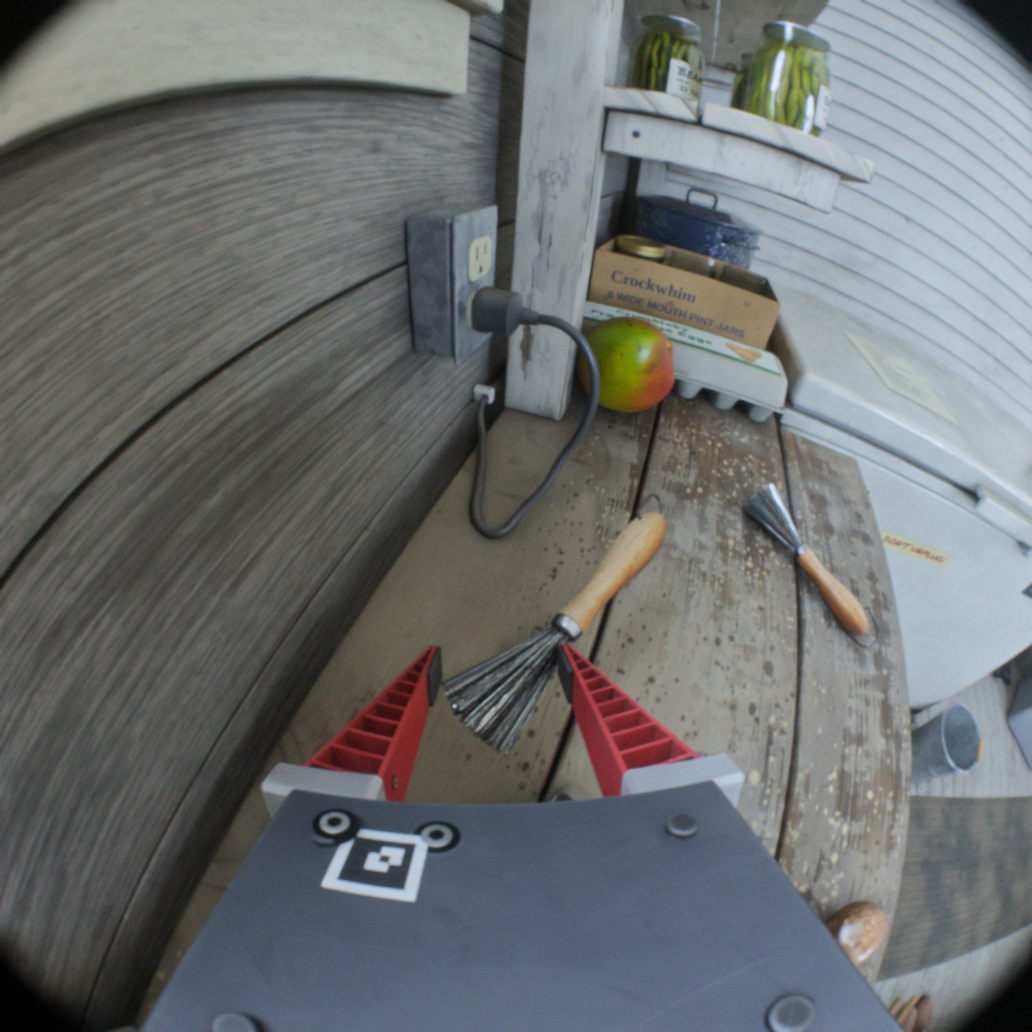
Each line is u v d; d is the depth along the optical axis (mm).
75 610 103
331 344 213
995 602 524
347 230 184
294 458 218
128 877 112
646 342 349
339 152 149
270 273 152
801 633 286
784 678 259
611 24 153
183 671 167
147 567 138
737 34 318
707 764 84
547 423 439
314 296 185
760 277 616
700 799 64
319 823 56
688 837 54
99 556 113
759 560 332
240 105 88
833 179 184
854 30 279
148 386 117
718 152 210
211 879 144
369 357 251
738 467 415
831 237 749
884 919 103
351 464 274
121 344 99
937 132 364
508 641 277
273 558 224
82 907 70
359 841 54
